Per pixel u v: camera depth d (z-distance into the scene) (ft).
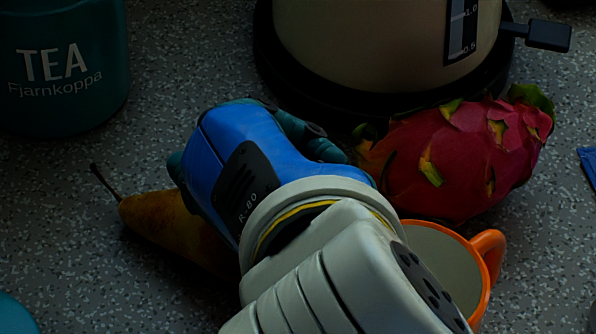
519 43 3.191
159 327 2.637
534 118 2.740
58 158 2.913
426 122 2.717
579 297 2.714
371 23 2.795
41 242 2.764
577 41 3.202
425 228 2.429
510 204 2.867
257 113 1.974
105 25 2.794
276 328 1.484
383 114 2.932
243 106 2.002
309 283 1.492
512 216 2.846
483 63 2.996
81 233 2.782
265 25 3.118
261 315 1.511
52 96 2.843
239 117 1.969
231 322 1.549
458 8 2.805
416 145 2.690
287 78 2.995
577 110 3.054
